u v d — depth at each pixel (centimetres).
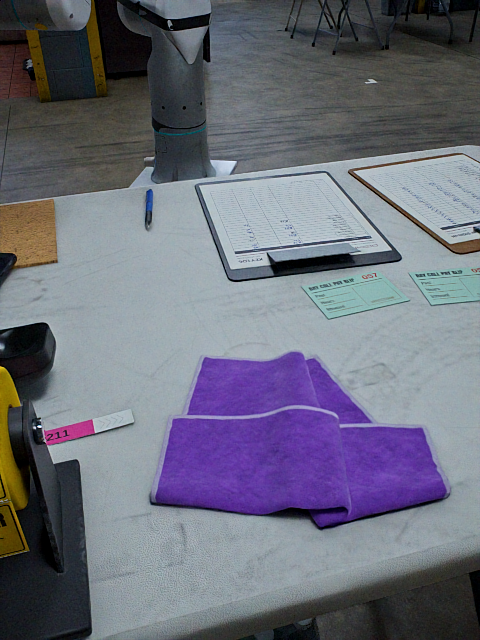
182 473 49.6
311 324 67.3
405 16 668.4
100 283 75.6
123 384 59.7
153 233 86.5
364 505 46.1
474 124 355.9
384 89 423.8
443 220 86.7
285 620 42.8
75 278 76.7
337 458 48.8
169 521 46.5
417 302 70.3
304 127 359.1
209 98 416.0
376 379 59.4
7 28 100.9
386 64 484.9
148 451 52.4
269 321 67.9
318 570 42.8
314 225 86.4
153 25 125.1
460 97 402.8
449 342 64.0
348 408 55.8
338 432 51.7
